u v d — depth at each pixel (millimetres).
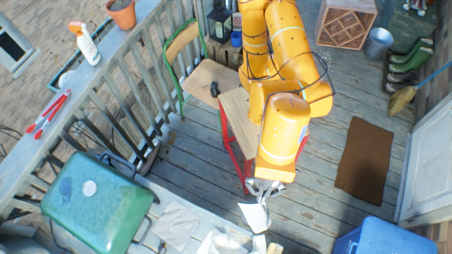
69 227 852
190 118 2323
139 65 1573
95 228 846
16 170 978
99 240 831
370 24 2371
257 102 643
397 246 1235
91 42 1154
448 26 2204
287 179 638
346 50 2685
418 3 2257
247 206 842
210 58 2208
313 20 2900
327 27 2571
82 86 1172
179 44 1746
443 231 1363
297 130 560
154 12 1436
